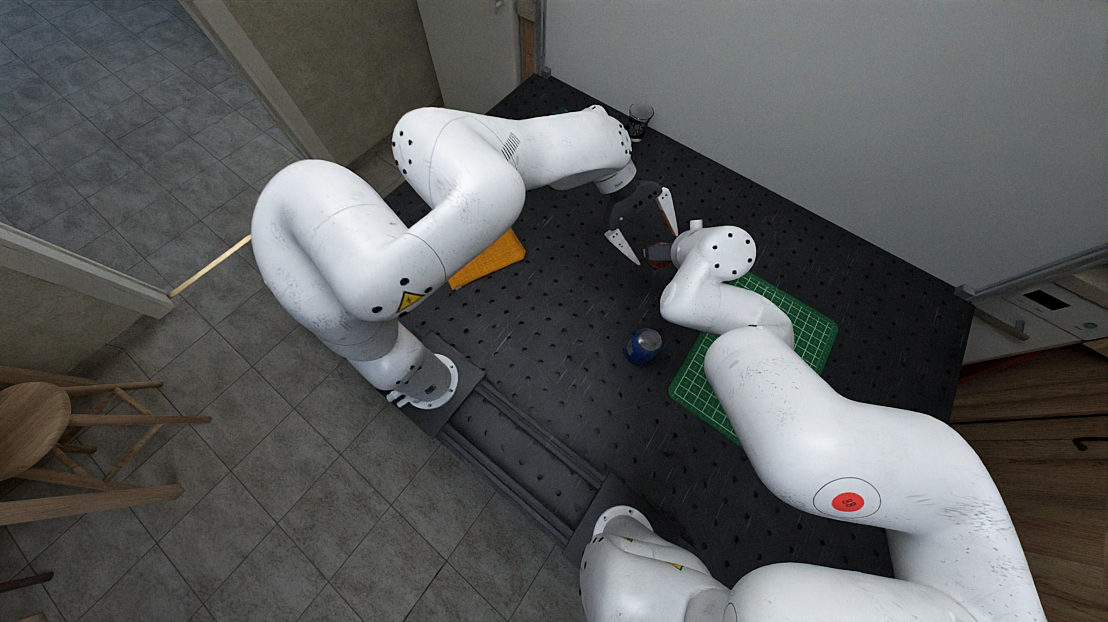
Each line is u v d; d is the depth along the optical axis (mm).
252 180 2033
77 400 1517
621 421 831
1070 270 811
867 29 742
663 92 1114
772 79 911
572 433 816
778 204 1117
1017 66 660
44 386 1118
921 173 868
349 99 1817
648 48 1042
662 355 900
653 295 969
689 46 972
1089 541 937
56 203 1920
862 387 886
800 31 809
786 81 896
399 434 1509
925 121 793
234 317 1694
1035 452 1153
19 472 1036
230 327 1673
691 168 1166
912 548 247
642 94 1163
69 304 1382
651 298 965
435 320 916
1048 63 636
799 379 275
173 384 1559
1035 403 1221
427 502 1411
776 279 1005
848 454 225
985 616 206
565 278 981
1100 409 1064
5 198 1921
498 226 328
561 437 811
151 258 1806
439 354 834
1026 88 673
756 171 1121
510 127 386
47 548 1306
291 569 1307
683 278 479
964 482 220
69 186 1968
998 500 217
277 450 1467
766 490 782
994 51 663
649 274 996
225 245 1853
